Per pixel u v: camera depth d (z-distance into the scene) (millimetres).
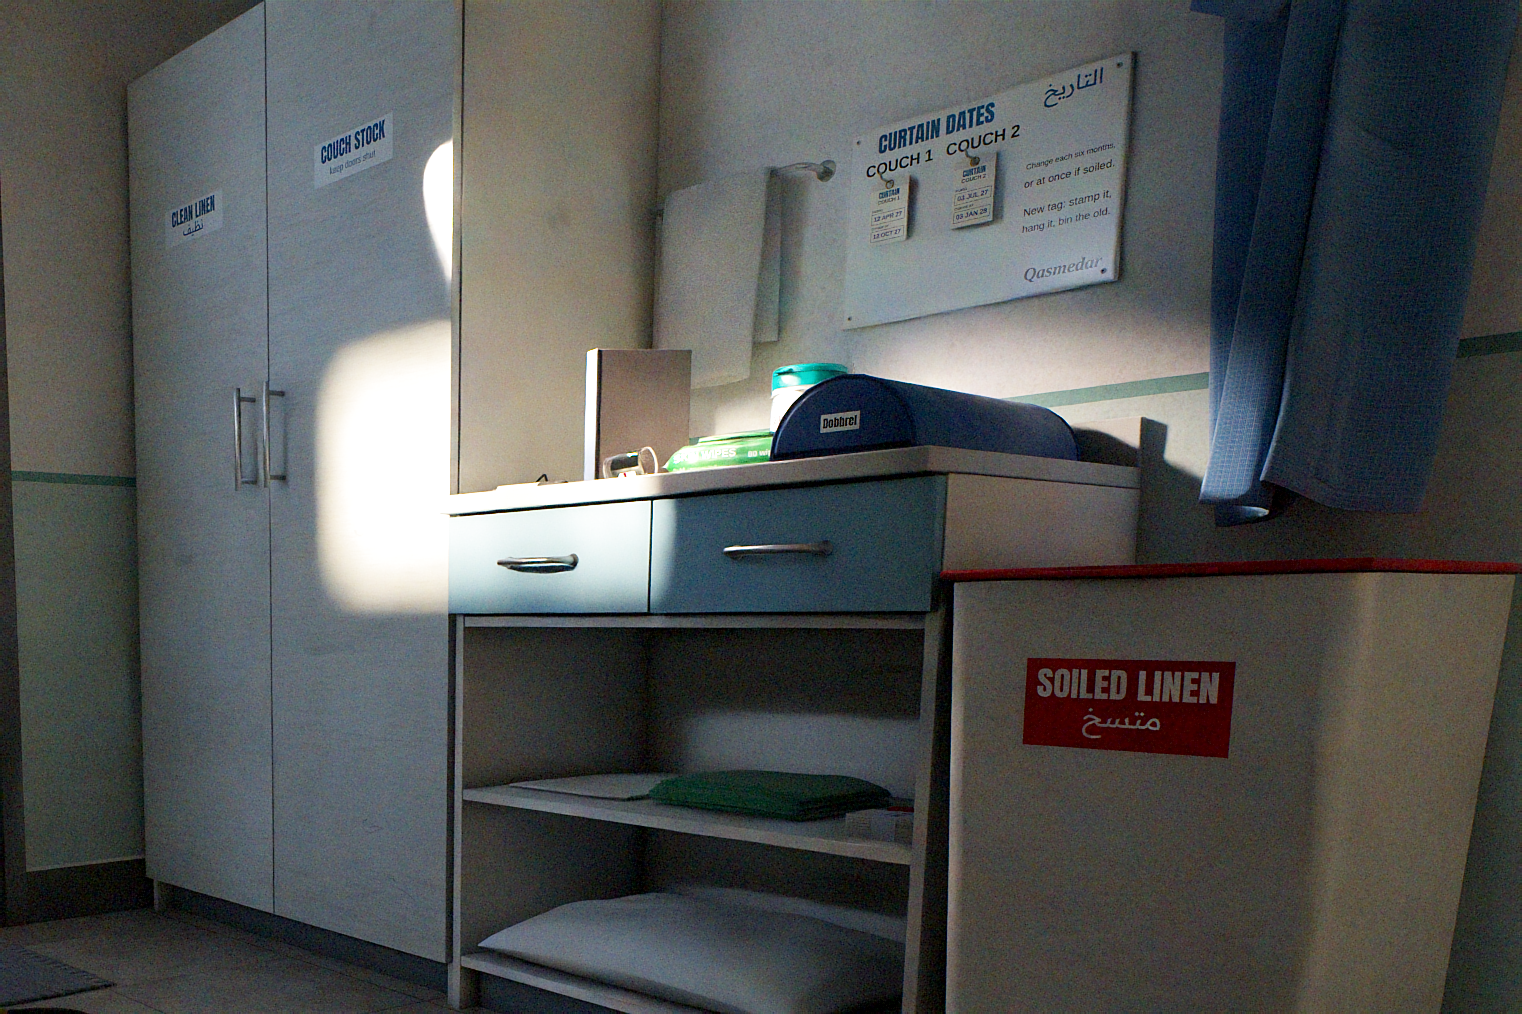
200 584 2888
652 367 2117
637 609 1972
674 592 1918
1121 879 1482
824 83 2187
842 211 2182
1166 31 1804
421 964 2531
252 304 2652
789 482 1738
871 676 2204
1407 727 1390
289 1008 2400
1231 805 1390
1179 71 1796
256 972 2642
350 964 2698
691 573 1893
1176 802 1430
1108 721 1472
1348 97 1555
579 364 2397
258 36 2560
